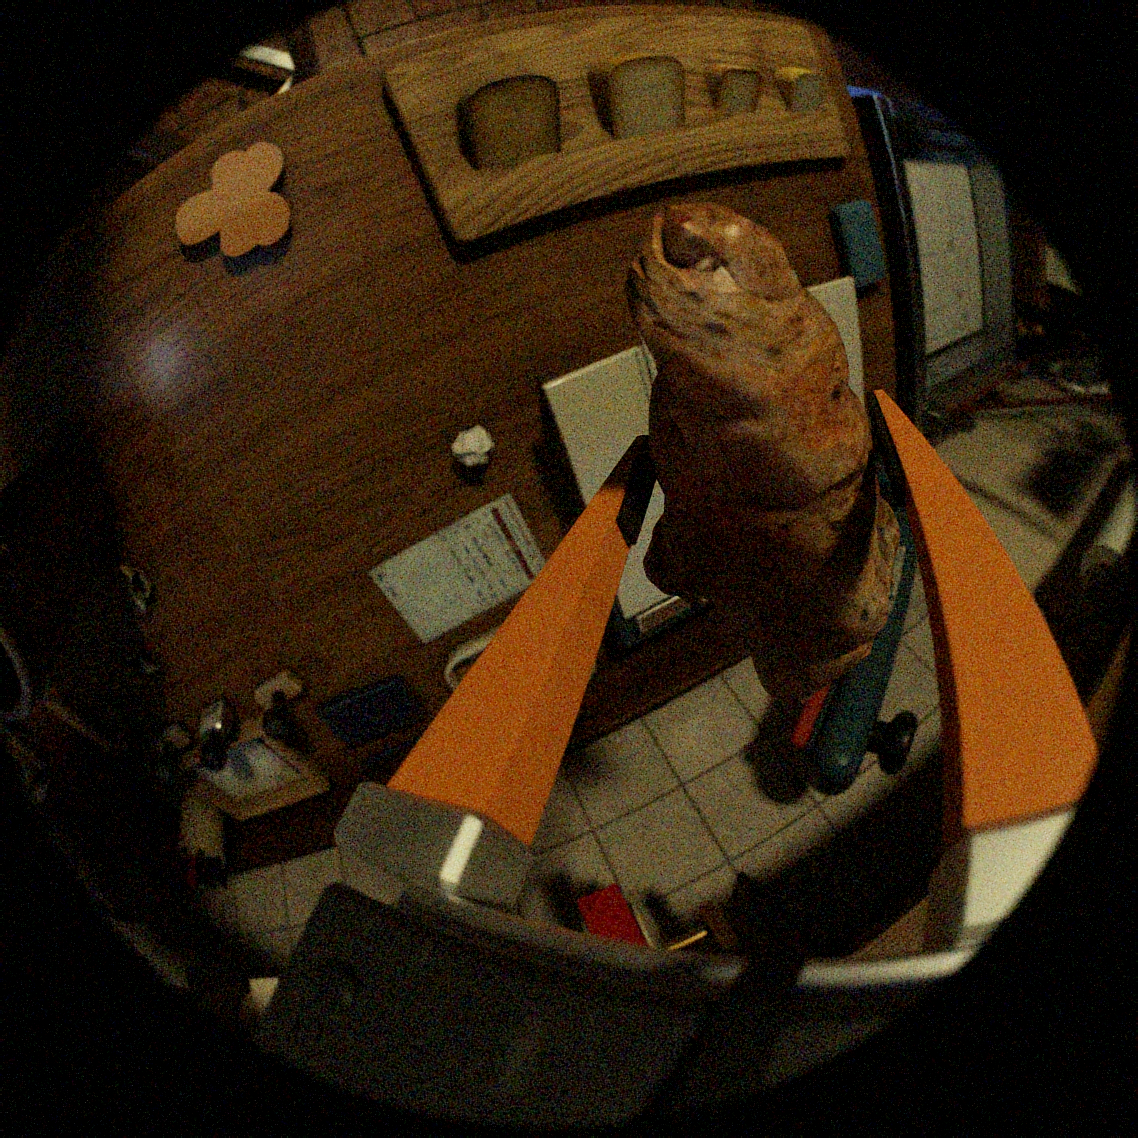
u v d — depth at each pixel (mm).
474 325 388
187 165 231
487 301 381
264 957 411
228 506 389
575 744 557
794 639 125
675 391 88
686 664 587
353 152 281
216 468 369
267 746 529
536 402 440
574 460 412
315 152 270
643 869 429
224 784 539
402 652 530
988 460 664
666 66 261
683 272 69
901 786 388
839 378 76
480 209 324
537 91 258
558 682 79
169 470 352
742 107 316
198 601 419
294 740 545
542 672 77
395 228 327
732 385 75
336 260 324
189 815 497
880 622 110
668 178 347
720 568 115
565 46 259
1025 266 660
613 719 564
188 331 305
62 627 237
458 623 532
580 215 363
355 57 732
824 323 72
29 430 268
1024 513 557
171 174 229
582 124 305
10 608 181
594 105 297
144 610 386
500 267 369
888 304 500
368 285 344
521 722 71
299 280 322
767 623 126
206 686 467
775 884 372
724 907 372
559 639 81
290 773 563
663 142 327
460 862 55
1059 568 465
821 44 292
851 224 407
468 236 333
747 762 480
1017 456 641
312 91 238
